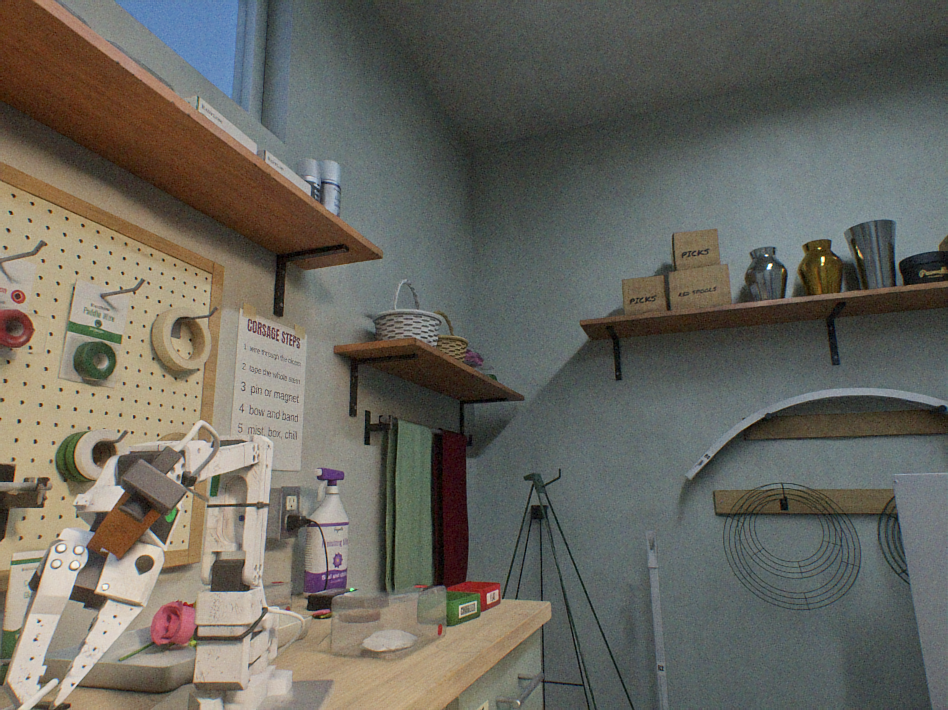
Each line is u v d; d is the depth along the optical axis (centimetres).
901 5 210.6
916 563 138.7
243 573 59.5
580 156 271.0
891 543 204.7
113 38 106.9
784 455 220.3
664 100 257.4
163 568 106.9
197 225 121.1
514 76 241.3
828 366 221.2
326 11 175.5
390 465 178.1
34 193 88.4
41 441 86.6
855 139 233.6
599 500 238.9
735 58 233.6
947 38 226.3
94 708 65.6
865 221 226.7
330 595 117.1
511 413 258.2
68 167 96.8
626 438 240.1
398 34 219.0
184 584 110.8
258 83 155.5
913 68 231.8
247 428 129.1
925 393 209.8
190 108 91.8
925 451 206.5
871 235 207.3
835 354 220.1
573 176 270.2
